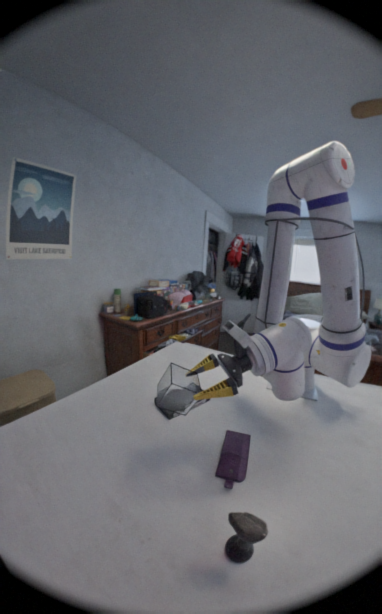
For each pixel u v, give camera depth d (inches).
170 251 89.25
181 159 71.57
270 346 16.27
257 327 23.20
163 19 16.46
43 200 38.56
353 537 6.95
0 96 21.22
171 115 44.95
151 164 68.04
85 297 54.91
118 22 16.13
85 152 44.42
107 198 55.09
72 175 43.31
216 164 73.83
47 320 45.09
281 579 5.60
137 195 65.63
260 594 4.91
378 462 12.92
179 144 60.55
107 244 58.86
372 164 47.45
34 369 42.47
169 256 89.19
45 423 17.88
